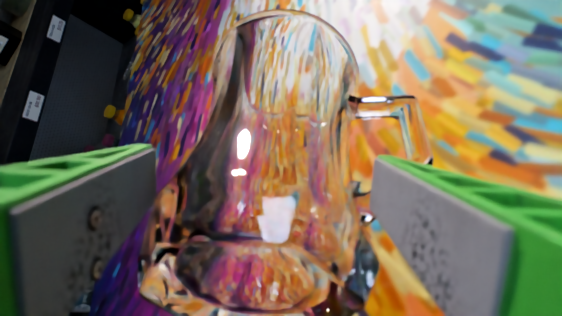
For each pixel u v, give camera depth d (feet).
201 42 1.746
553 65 0.798
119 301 1.509
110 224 0.236
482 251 0.171
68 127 4.212
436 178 0.239
